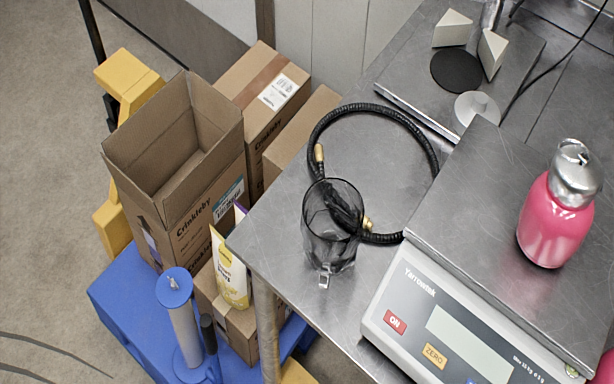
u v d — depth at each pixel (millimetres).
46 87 2253
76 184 1997
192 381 1460
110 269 1642
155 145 1510
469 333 660
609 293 660
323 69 1733
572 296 657
